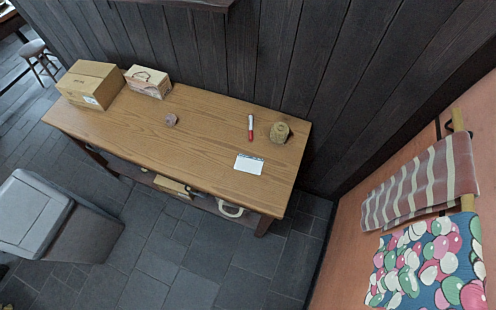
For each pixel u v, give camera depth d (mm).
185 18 736
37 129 1904
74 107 1014
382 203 714
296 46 695
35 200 841
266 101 991
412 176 580
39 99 2085
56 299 1270
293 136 952
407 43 528
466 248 327
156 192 1660
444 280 342
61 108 1012
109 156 1572
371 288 581
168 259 1450
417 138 782
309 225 1576
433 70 555
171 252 1472
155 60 997
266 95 957
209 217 1589
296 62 752
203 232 1541
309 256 1480
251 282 1401
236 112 1001
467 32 441
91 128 956
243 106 1017
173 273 1410
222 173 871
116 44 973
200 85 1054
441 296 342
